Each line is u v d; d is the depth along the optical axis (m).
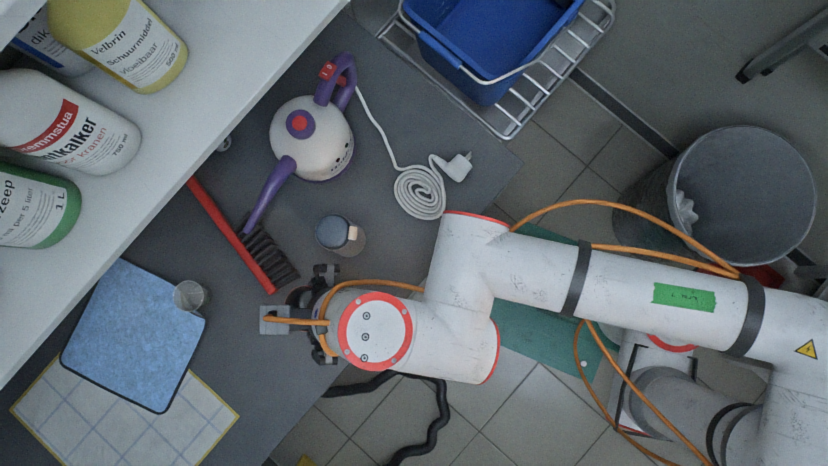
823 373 0.538
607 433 1.832
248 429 0.996
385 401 1.873
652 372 0.912
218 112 0.609
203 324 1.011
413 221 1.012
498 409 1.854
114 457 1.002
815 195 1.315
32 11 0.323
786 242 1.349
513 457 1.839
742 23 1.185
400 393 1.873
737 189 1.602
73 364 1.016
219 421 0.998
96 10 0.467
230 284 1.018
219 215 0.999
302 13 0.614
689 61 1.413
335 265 0.774
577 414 1.841
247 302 1.014
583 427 1.837
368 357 0.570
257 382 1.002
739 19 1.182
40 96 0.453
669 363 0.937
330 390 1.727
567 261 0.603
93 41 0.487
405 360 0.599
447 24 1.365
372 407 1.873
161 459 0.997
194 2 0.621
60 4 0.449
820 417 0.530
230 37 0.616
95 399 1.012
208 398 1.003
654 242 1.567
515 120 1.344
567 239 1.877
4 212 0.500
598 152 1.908
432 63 1.327
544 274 0.602
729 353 0.584
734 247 1.548
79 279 0.601
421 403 1.867
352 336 0.566
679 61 1.441
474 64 1.093
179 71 0.609
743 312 0.562
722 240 1.650
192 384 1.006
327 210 1.021
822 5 1.012
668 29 1.371
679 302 0.574
